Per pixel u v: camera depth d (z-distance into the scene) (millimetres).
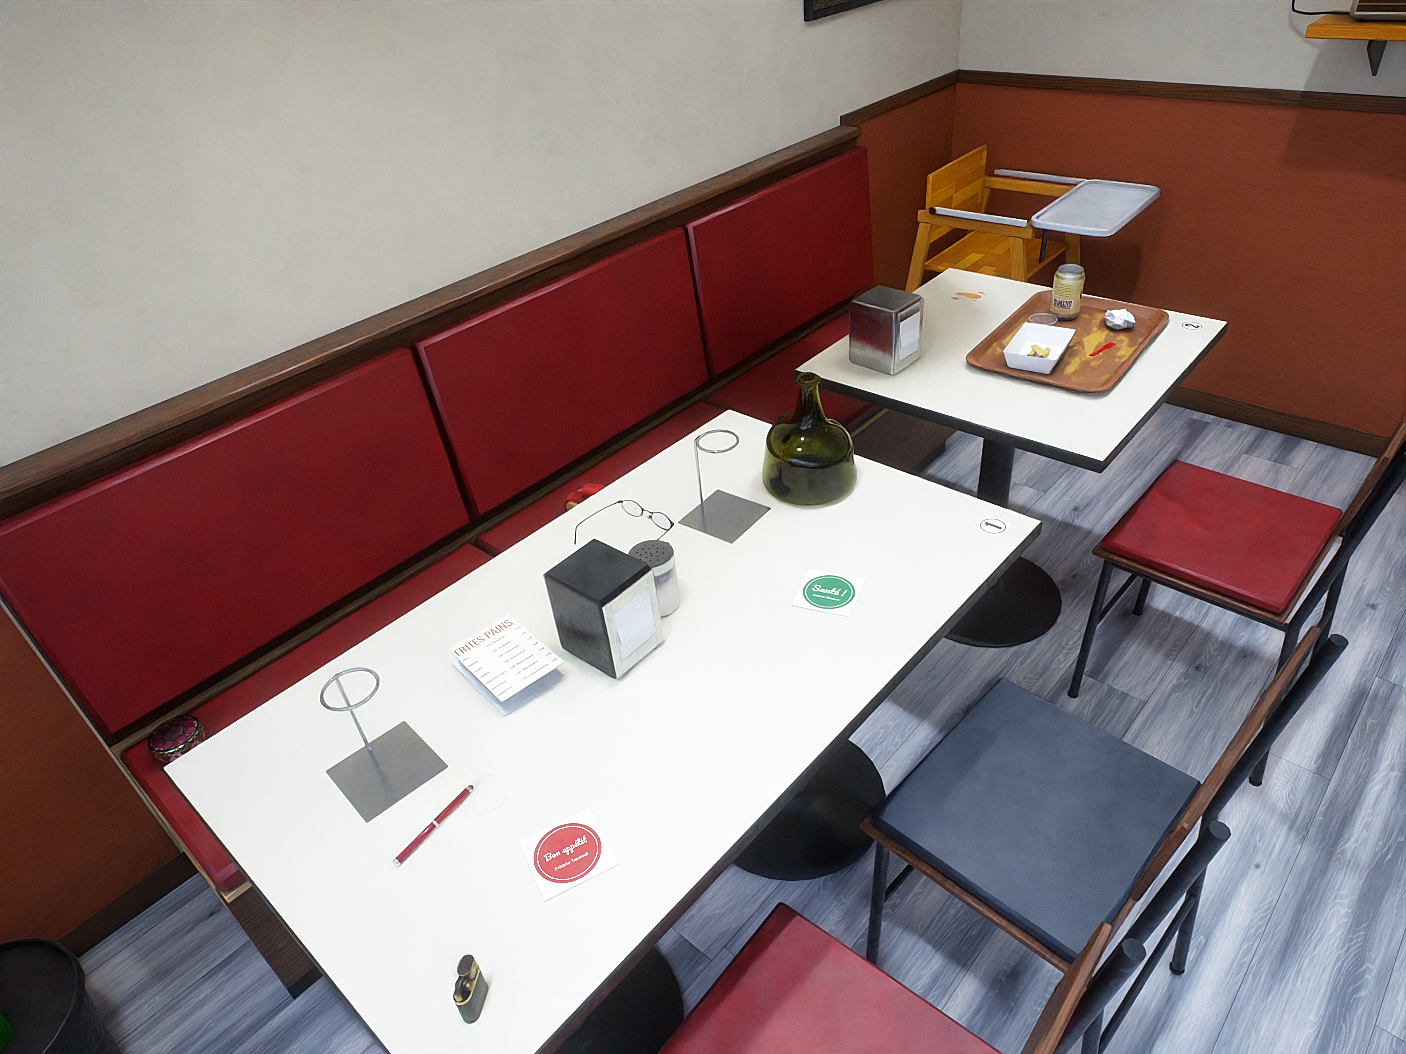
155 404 1592
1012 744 1498
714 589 1457
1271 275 2793
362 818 1156
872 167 2956
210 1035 1702
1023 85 2996
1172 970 1641
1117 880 1292
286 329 1724
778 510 1615
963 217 2763
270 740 1277
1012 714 1549
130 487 1506
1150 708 2130
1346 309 2704
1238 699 2129
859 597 1411
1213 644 2275
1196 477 2048
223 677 1802
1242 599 1749
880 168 2991
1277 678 1107
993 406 1840
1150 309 2091
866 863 1871
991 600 2420
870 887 1828
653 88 2175
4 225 1356
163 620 1604
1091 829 1360
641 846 1088
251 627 1725
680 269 2284
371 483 1825
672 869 1059
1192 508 1959
